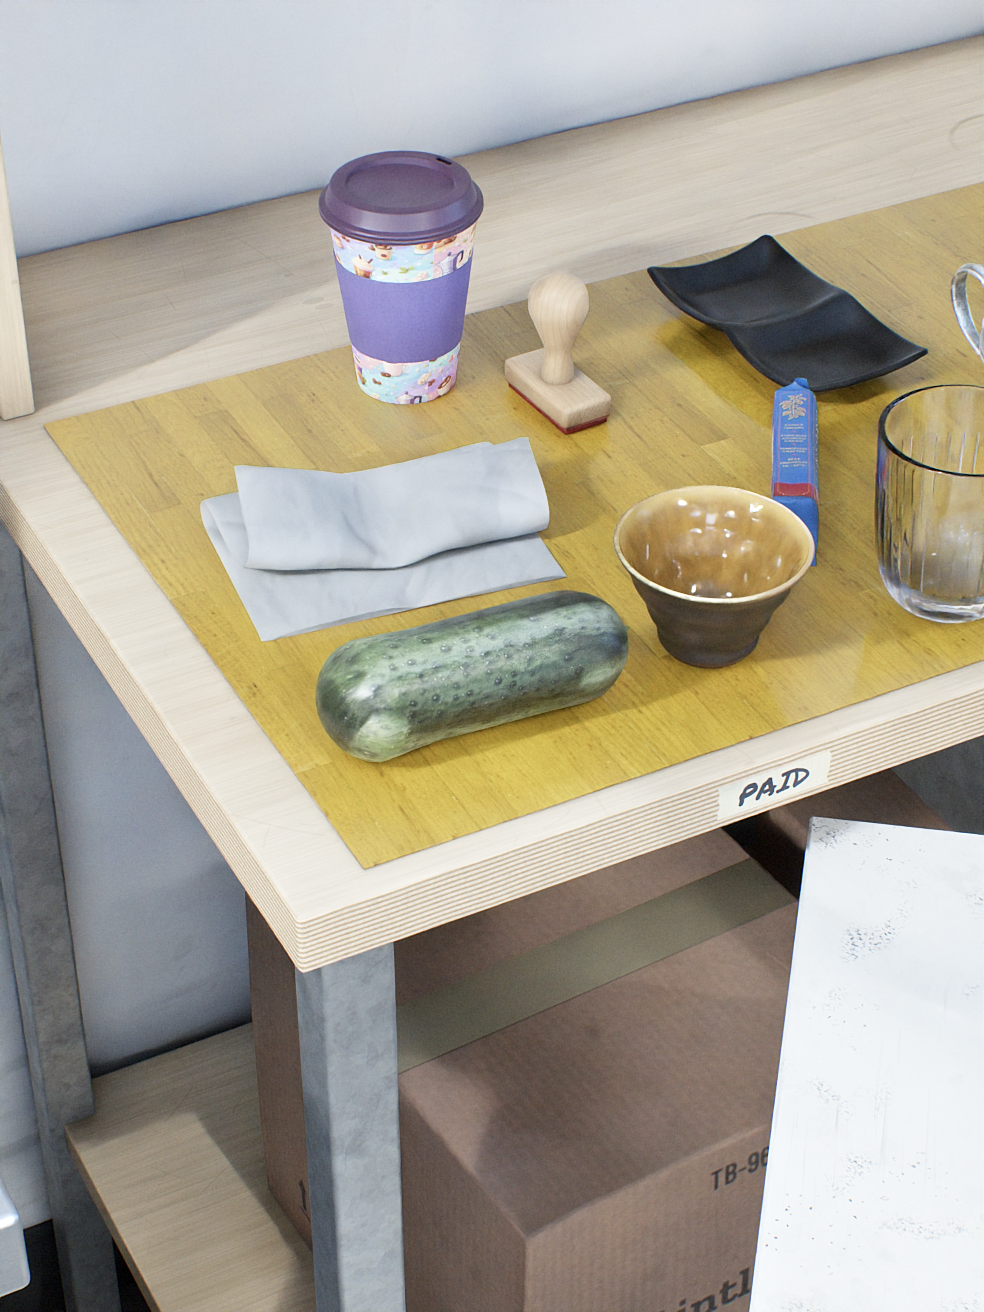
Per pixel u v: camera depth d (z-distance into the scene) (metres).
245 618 1.247
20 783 1.689
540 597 1.174
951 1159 1.064
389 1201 1.247
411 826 1.125
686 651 1.205
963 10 1.775
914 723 1.197
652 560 1.220
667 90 1.696
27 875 1.734
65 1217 1.928
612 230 1.560
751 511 1.224
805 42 1.727
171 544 1.296
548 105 1.659
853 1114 1.083
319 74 1.571
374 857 1.109
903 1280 1.014
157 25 1.505
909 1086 1.096
